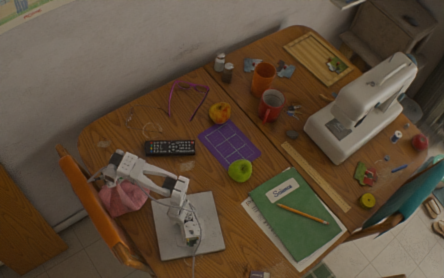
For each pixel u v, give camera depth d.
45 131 1.180
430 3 1.793
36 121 1.116
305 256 1.054
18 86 0.960
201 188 1.149
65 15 0.887
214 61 1.415
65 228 1.786
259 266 1.039
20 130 1.095
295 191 1.158
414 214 1.968
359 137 1.189
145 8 1.049
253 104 1.326
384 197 1.179
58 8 0.855
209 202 1.108
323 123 1.205
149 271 1.128
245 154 1.218
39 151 1.236
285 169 1.204
